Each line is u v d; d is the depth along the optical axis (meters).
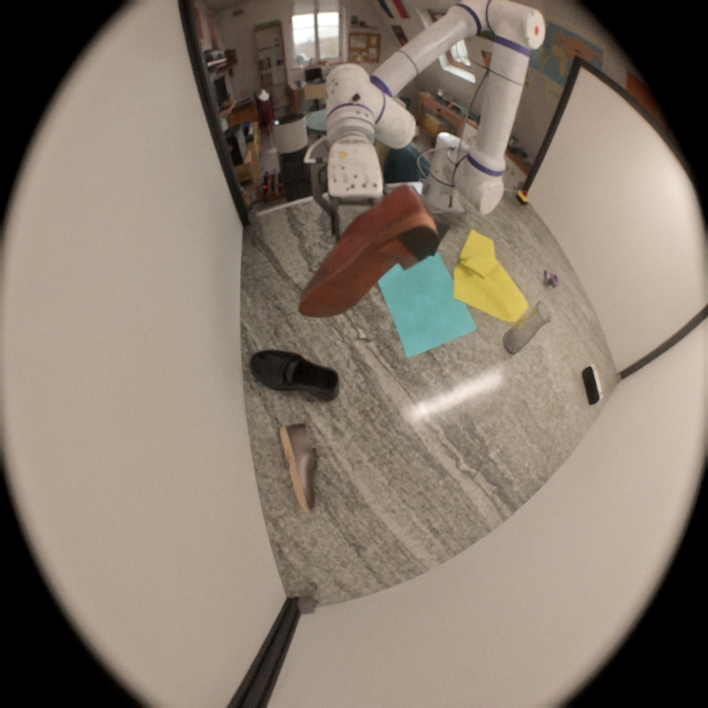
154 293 0.269
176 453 0.258
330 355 0.672
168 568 0.145
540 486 0.507
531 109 1.089
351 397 0.629
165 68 0.170
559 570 0.176
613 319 0.646
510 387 0.637
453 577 0.368
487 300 0.757
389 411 0.616
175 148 0.304
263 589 0.337
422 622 0.263
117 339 0.175
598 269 0.698
